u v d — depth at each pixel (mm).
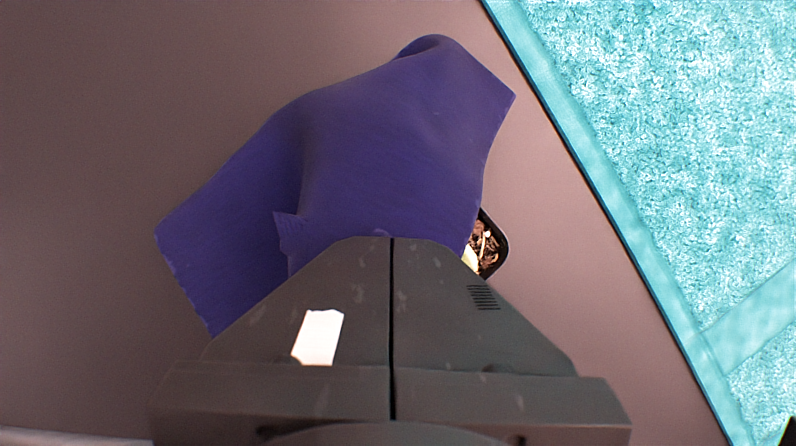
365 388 81
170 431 75
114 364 219
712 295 250
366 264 138
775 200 250
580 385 85
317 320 111
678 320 249
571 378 87
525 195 236
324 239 167
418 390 81
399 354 101
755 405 261
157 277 218
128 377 220
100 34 204
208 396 77
